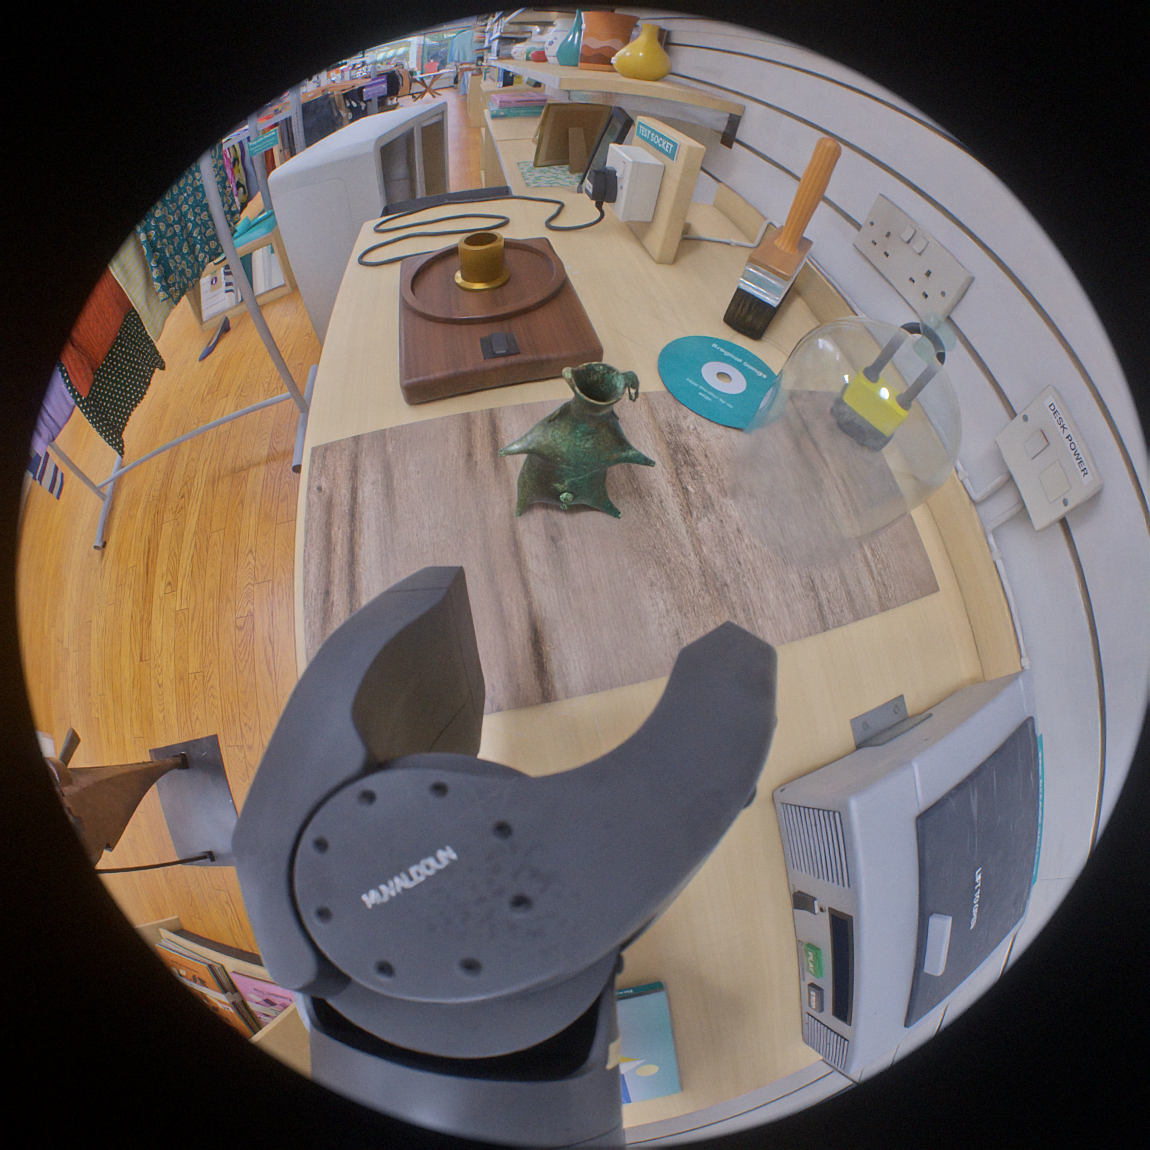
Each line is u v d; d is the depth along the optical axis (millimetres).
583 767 72
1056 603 216
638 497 312
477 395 333
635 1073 158
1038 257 118
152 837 727
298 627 258
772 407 356
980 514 299
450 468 305
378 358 341
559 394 341
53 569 917
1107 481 139
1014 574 266
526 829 62
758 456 338
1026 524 244
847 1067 100
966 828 158
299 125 833
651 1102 147
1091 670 169
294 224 826
